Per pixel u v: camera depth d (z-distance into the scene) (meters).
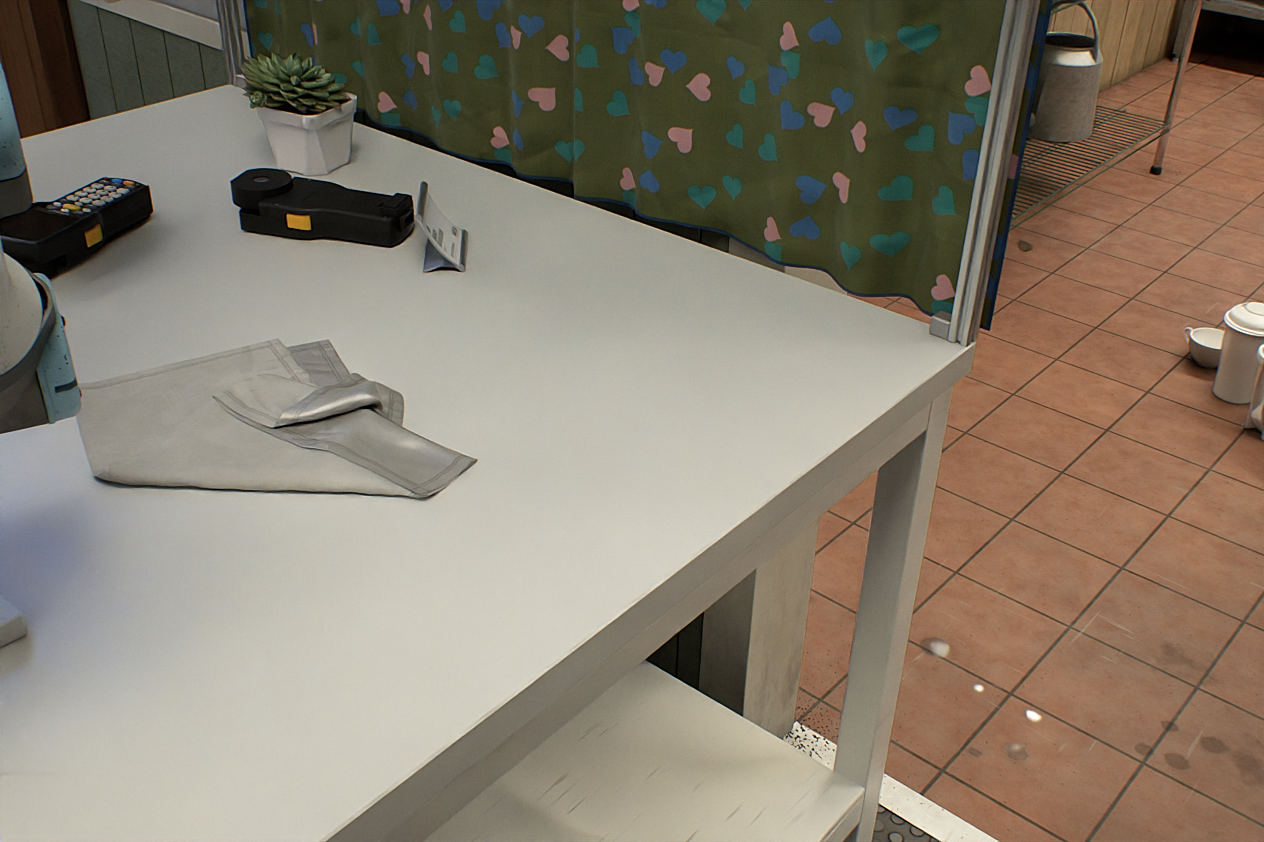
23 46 2.467
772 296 1.236
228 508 0.925
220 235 1.326
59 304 1.187
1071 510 2.289
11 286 0.688
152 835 0.678
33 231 1.224
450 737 0.742
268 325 1.162
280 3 1.655
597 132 1.388
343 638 0.811
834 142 1.218
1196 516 2.282
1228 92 4.397
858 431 1.035
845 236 1.231
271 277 1.246
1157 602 2.077
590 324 1.179
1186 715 1.862
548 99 1.429
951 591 2.089
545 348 1.138
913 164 1.170
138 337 1.138
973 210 1.098
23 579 0.853
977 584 2.106
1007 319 2.915
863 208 1.197
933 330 1.173
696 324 1.183
